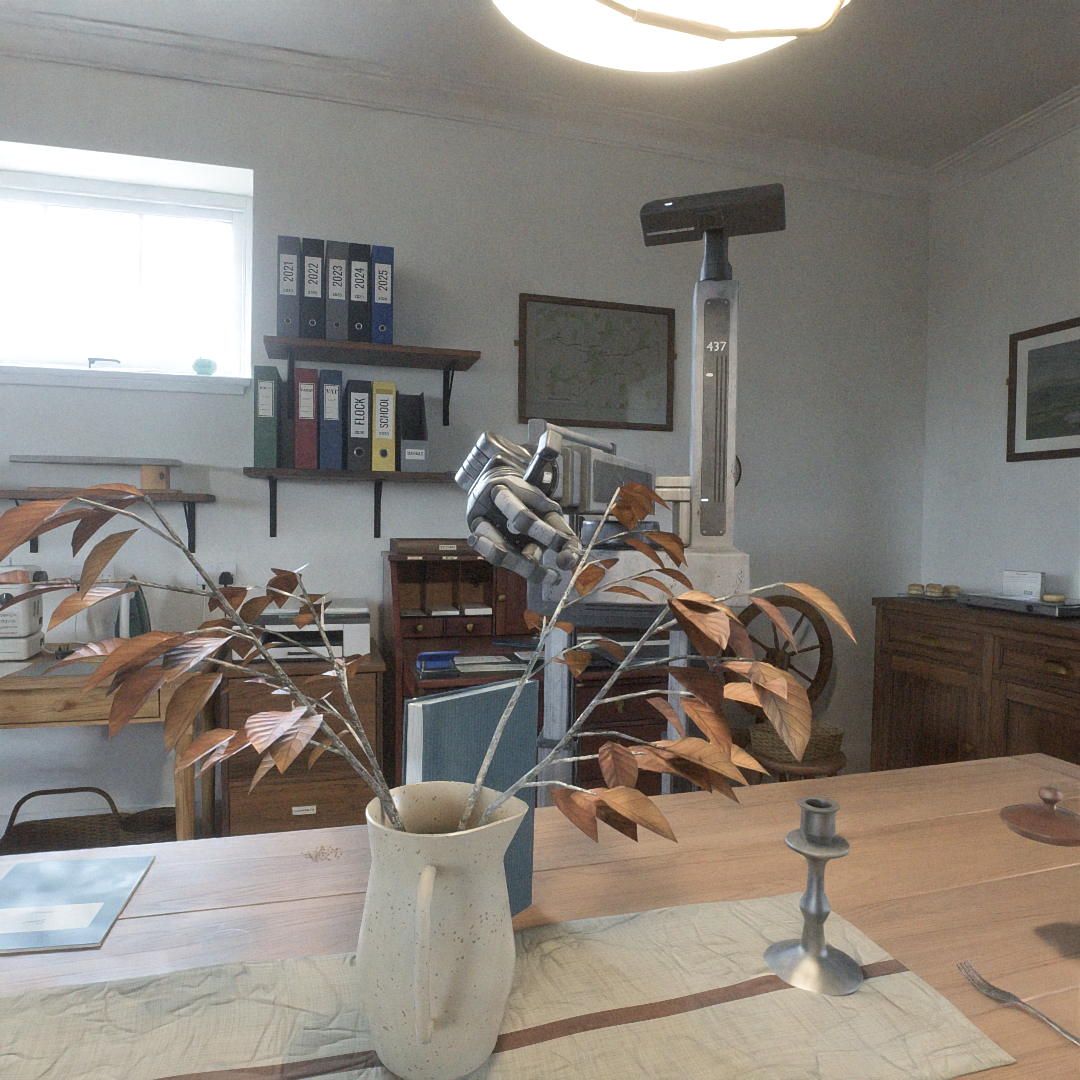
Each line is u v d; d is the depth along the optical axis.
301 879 0.900
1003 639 2.599
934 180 3.415
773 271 3.290
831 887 0.897
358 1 2.324
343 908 0.835
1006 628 2.586
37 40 2.425
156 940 0.761
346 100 2.741
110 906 0.817
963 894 0.878
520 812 0.602
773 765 2.316
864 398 3.452
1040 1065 0.593
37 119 2.469
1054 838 0.711
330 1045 0.613
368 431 2.567
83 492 0.411
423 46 2.556
